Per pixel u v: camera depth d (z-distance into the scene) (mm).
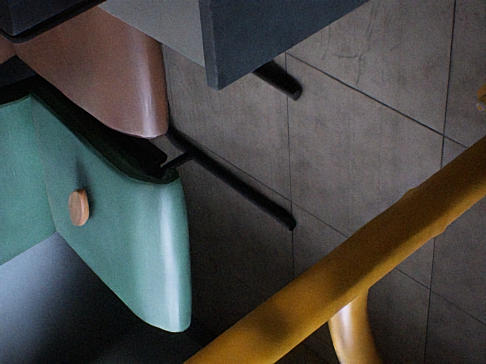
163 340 3523
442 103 2137
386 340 2751
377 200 2468
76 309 3328
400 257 1678
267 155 2723
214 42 1034
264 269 3043
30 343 3256
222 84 1072
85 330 3409
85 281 3294
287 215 2785
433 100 2152
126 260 2457
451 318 2488
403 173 2345
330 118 2442
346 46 2269
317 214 2688
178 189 2253
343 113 2396
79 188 2404
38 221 2729
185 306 2515
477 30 1966
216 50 1041
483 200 2194
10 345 3198
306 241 2796
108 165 2293
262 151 2731
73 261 3212
